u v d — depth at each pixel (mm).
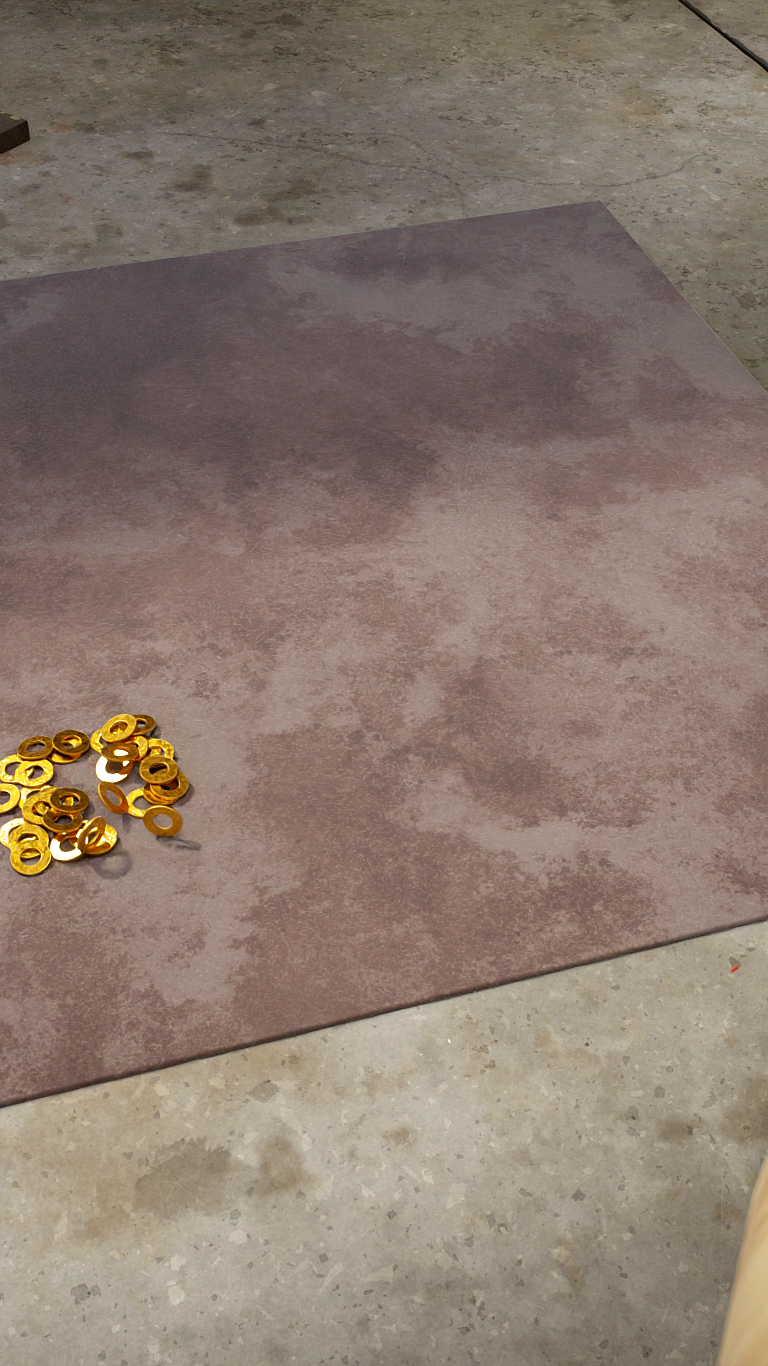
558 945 744
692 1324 613
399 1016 717
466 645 901
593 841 792
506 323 1165
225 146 1392
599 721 855
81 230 1275
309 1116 679
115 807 794
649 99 1472
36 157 1374
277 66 1525
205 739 844
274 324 1162
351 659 891
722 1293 622
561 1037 710
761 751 839
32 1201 649
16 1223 642
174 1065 698
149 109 1449
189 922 753
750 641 904
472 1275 627
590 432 1060
